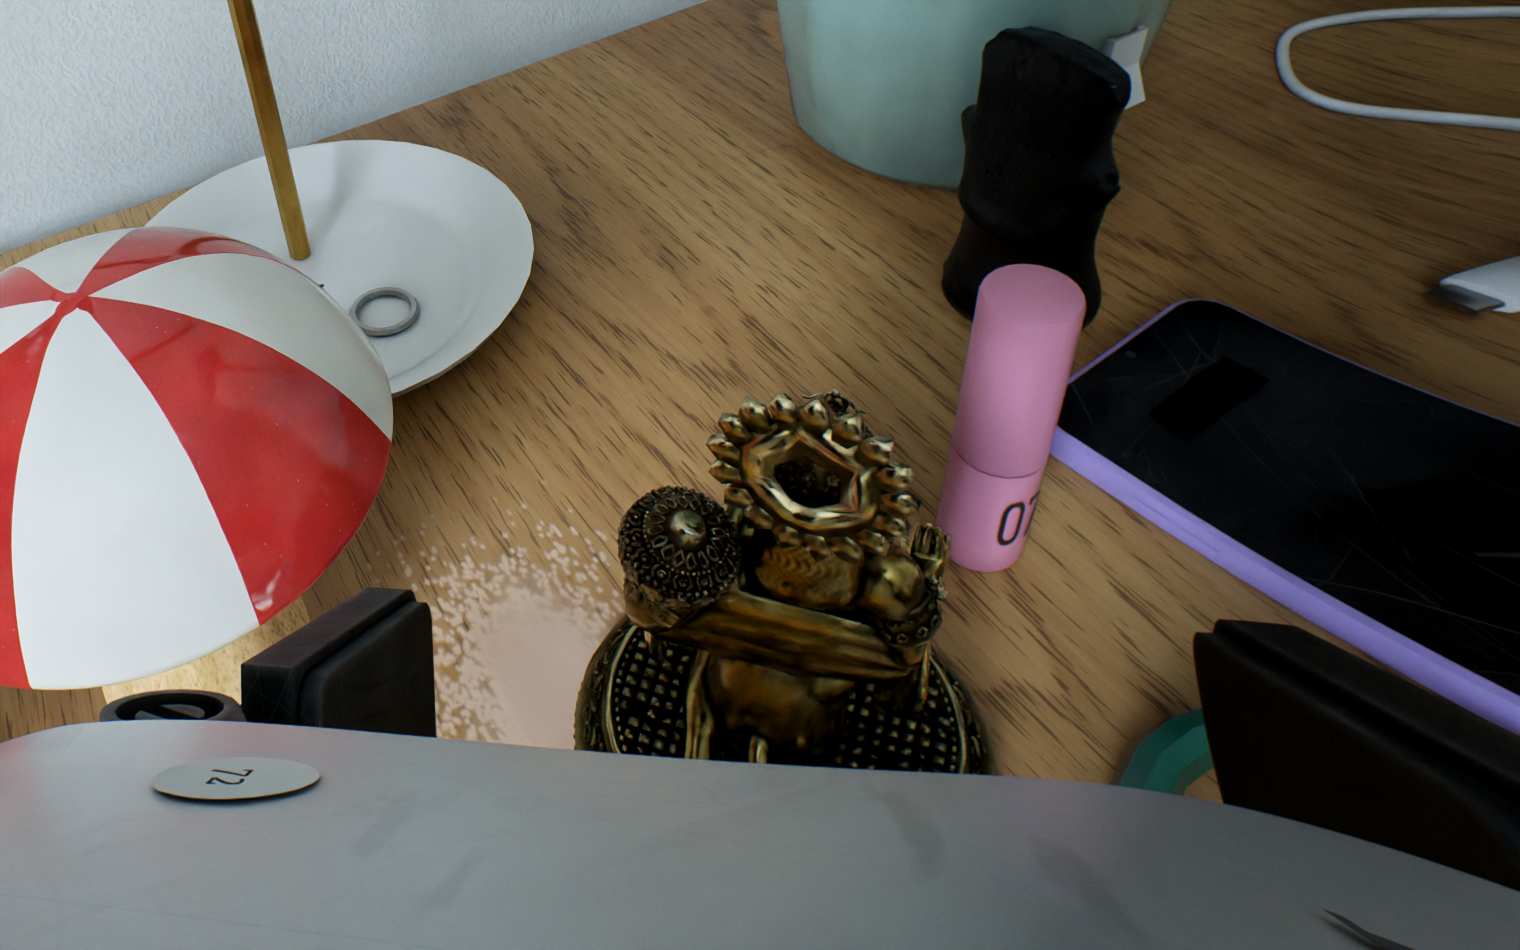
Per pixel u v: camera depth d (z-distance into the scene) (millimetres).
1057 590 245
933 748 211
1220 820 52
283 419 184
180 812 53
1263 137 350
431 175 395
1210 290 304
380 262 373
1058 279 220
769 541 186
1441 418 253
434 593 277
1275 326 290
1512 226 305
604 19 512
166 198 445
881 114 349
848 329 321
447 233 379
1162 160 351
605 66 462
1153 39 327
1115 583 243
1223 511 242
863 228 354
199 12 446
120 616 171
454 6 483
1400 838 83
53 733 73
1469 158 327
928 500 271
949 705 217
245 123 476
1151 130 364
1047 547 254
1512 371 270
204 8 446
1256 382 266
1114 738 217
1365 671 92
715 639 205
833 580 183
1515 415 261
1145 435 262
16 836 51
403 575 283
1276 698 92
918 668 205
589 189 397
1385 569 227
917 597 183
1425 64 364
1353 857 51
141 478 174
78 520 172
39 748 69
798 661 197
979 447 235
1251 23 400
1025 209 290
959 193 311
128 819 53
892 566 183
